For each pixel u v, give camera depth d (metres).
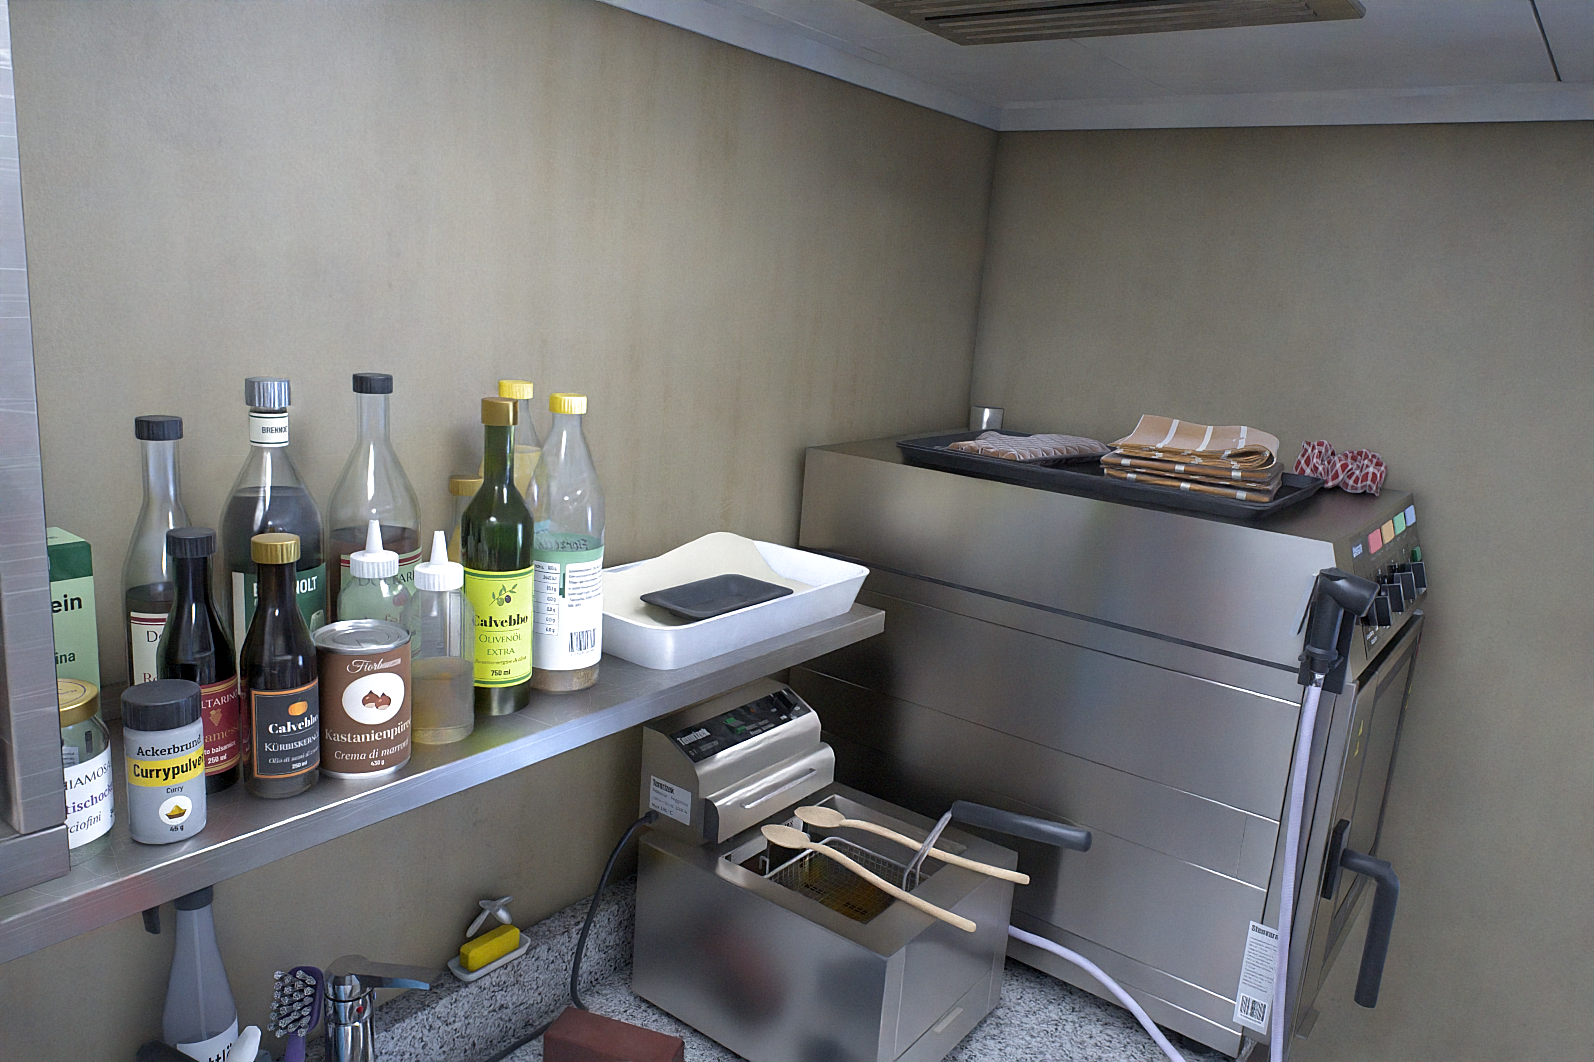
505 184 1.208
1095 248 1.955
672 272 1.436
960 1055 1.424
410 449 1.175
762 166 1.537
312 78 1.020
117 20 0.888
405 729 0.921
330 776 0.898
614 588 1.324
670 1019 1.451
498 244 1.215
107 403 0.934
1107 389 1.975
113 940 1.022
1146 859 1.447
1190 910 1.420
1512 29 1.267
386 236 1.108
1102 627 1.443
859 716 1.696
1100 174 1.933
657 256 1.409
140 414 0.956
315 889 1.183
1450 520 1.682
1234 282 1.824
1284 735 1.323
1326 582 1.231
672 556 1.410
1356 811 1.762
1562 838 1.647
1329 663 1.236
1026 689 1.520
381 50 1.068
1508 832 1.688
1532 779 1.660
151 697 0.767
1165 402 1.916
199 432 0.998
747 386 1.600
